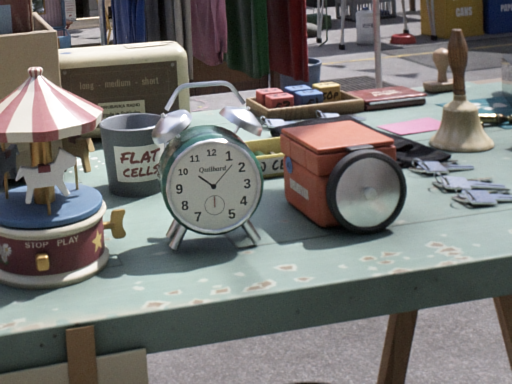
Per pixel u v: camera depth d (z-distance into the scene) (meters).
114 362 0.684
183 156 0.793
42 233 0.742
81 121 0.751
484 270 0.749
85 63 1.228
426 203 0.897
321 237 0.823
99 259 0.782
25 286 0.749
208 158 0.794
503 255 0.754
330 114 1.278
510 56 1.343
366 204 0.820
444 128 1.098
